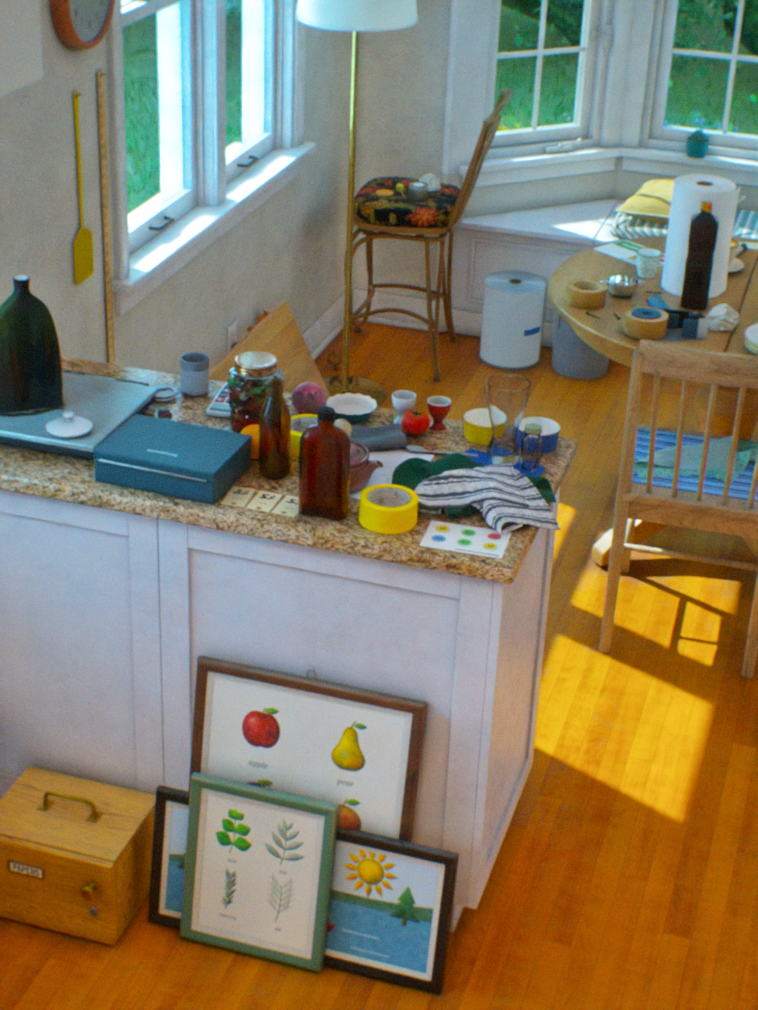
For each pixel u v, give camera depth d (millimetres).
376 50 6005
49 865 3334
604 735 4093
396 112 6082
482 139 5535
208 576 3226
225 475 3179
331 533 3073
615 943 3447
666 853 3706
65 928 3398
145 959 3358
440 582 3064
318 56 5654
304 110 5611
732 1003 3307
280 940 3354
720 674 4351
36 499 3261
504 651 3211
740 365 3958
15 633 3436
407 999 3286
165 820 3383
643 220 6077
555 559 4857
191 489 3155
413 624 3131
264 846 3311
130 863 3387
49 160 3939
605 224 6197
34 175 3881
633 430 4138
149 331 4678
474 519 3140
